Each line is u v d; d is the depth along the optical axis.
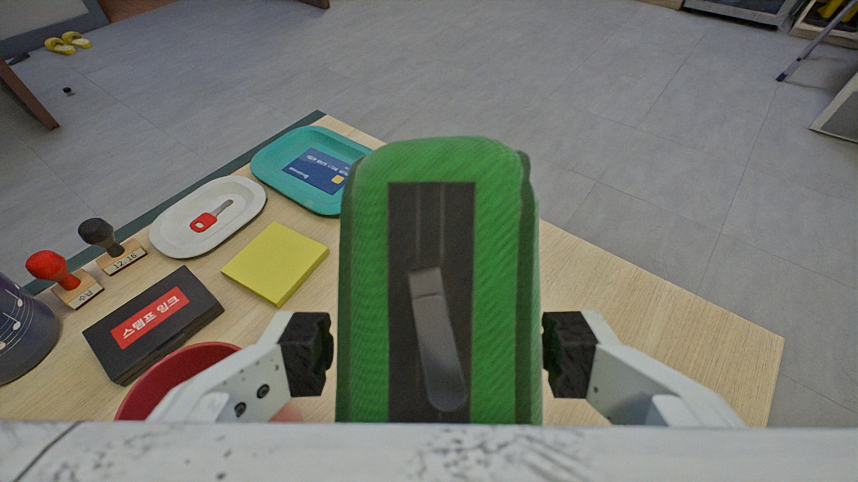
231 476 0.055
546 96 1.977
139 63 2.325
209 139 1.814
